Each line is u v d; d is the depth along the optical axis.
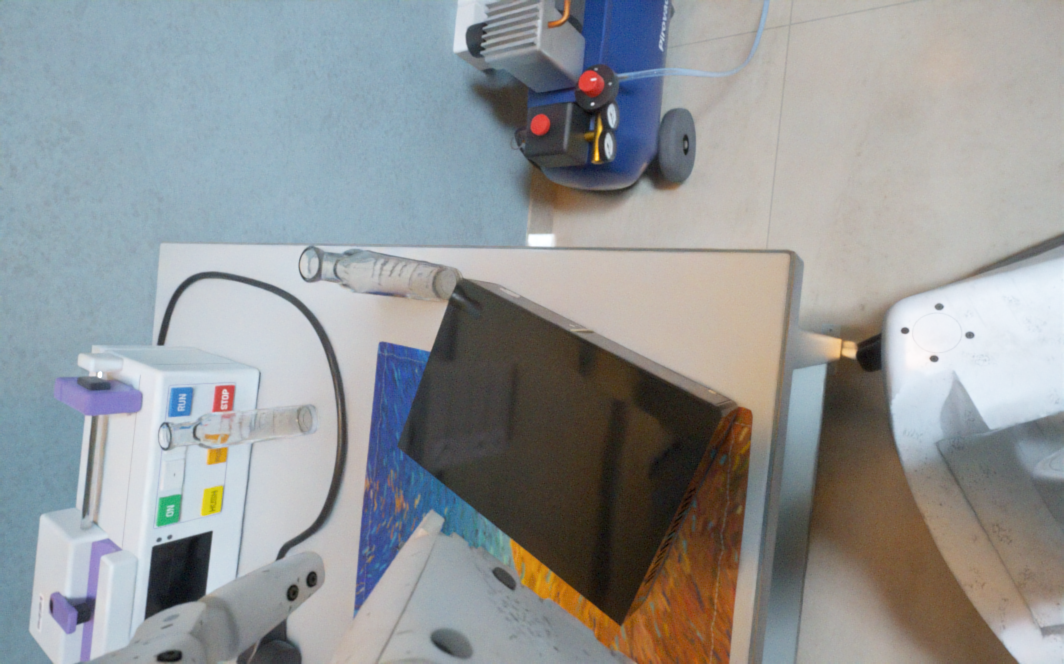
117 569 0.434
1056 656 0.595
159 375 0.441
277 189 0.754
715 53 1.139
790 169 1.054
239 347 0.535
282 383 0.495
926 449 0.665
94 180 0.584
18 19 0.524
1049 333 0.568
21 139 0.534
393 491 0.414
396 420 0.415
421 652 0.073
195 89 0.657
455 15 1.007
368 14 0.851
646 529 0.266
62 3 0.550
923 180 0.940
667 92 1.192
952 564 0.648
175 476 0.457
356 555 0.435
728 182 1.116
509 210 1.197
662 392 0.266
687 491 0.260
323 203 0.815
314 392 0.470
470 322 0.329
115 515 0.472
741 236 1.099
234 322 0.541
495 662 0.078
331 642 0.447
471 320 0.329
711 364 0.291
